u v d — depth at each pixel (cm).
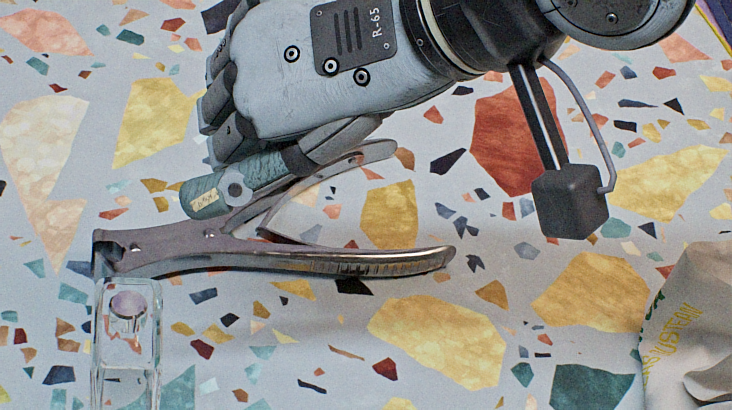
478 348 96.8
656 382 94.5
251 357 94.0
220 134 79.5
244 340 94.7
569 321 99.2
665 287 95.9
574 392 95.6
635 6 66.3
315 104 75.6
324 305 97.3
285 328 95.8
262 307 96.6
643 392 96.3
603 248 103.6
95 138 103.8
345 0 75.6
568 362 97.0
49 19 110.7
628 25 66.9
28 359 91.7
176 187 102.0
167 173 102.7
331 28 75.4
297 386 93.1
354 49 74.7
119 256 96.2
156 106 106.5
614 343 98.5
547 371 96.3
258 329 95.4
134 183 101.7
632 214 106.0
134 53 109.6
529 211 104.9
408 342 96.3
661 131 111.7
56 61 108.0
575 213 68.2
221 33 112.1
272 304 96.8
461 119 109.8
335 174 104.7
